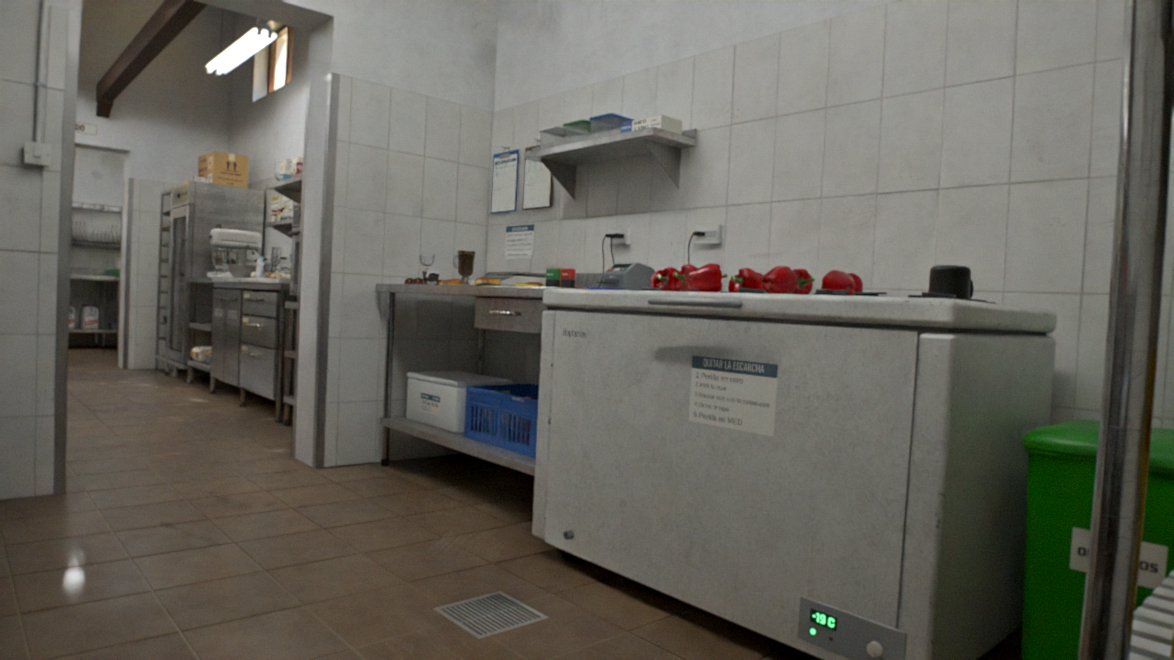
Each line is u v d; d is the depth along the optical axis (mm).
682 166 2989
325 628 1802
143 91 7015
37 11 2642
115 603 1859
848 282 1990
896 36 2326
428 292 3185
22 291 2671
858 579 1581
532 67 3746
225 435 4126
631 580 2241
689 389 1942
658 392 2023
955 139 2187
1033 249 2025
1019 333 1742
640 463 2070
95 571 2058
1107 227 1891
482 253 4006
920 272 2263
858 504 1585
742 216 2766
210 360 5965
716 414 1874
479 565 2304
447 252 3863
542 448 2396
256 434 4206
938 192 2226
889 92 2343
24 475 2706
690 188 2956
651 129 2769
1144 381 427
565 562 2373
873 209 2380
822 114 2521
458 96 3853
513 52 3870
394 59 3603
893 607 1521
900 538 1514
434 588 2098
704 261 2898
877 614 1547
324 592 2023
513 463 2779
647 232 3128
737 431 1826
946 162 2207
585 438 2242
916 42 2277
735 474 1828
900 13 2316
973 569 1587
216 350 5566
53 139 2705
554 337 2363
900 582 1518
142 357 7154
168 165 7205
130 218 7010
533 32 3744
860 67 2417
